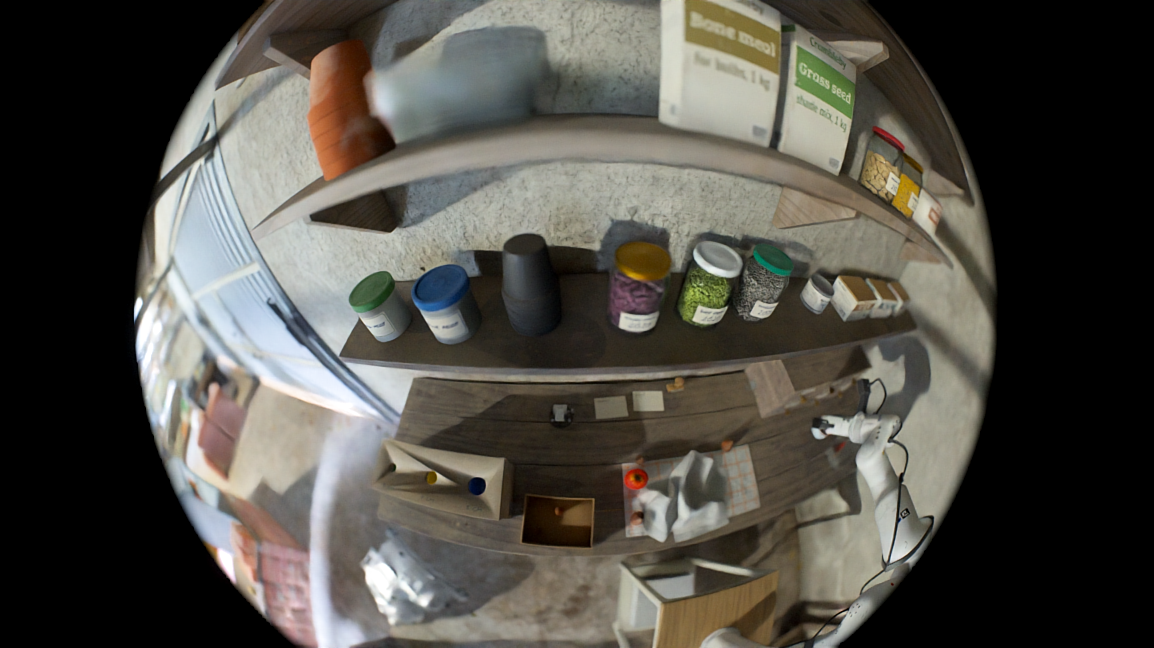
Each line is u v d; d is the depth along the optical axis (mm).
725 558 859
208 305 746
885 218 160
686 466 643
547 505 616
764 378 752
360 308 373
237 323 852
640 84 294
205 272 510
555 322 447
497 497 530
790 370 632
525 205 456
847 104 130
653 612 592
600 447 740
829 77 117
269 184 321
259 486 817
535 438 768
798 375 615
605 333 444
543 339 440
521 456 726
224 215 357
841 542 426
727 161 172
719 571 807
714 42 140
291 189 354
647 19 208
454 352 425
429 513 575
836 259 486
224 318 849
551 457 724
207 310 780
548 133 169
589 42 248
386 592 568
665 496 571
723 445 674
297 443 1276
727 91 180
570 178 418
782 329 423
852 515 463
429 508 586
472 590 820
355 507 1059
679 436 741
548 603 794
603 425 791
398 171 180
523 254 346
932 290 279
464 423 801
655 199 440
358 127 196
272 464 1043
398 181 187
